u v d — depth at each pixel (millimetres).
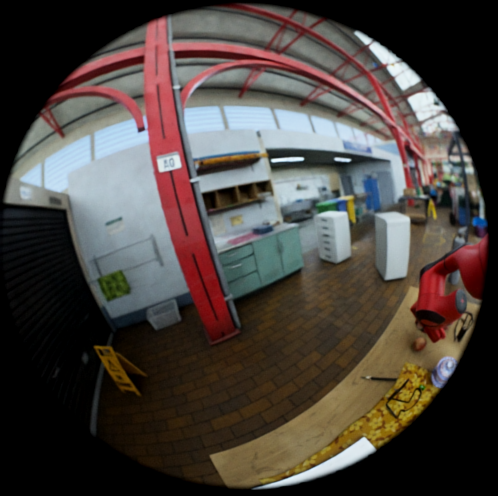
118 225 2156
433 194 4252
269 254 2591
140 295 2414
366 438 145
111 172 1978
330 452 155
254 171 2978
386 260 1798
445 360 158
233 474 141
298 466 141
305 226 6310
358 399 294
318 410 319
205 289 1679
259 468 159
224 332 1818
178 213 1472
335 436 204
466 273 114
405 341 392
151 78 1055
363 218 5379
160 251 2493
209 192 2523
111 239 2132
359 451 111
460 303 153
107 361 1014
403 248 1626
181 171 1426
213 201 2696
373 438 132
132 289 2350
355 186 8895
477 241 1085
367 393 297
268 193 2847
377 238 2125
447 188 3199
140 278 2395
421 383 192
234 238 2803
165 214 1424
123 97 1050
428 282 274
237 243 2416
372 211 5942
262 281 2601
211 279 1681
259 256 2522
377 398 258
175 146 1360
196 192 1559
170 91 1198
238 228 2992
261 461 184
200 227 1574
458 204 2096
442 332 232
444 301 203
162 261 2523
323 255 3170
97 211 1972
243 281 2464
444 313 194
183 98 1349
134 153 2086
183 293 2722
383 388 279
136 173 2164
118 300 2252
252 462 184
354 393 323
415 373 244
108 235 2103
